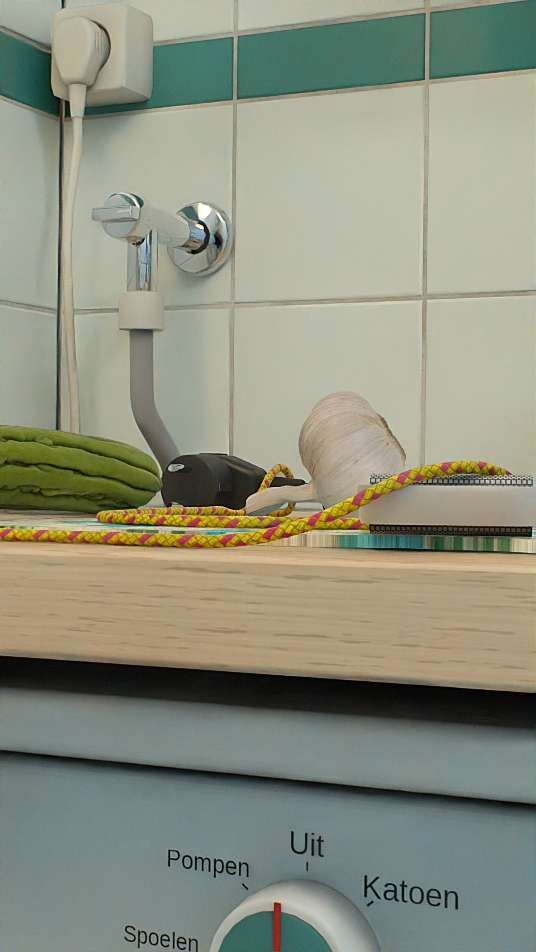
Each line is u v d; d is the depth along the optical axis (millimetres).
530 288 1086
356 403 660
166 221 1124
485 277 1100
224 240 1176
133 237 1092
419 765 479
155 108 1216
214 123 1192
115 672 595
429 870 476
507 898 465
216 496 852
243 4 1183
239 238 1182
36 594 493
